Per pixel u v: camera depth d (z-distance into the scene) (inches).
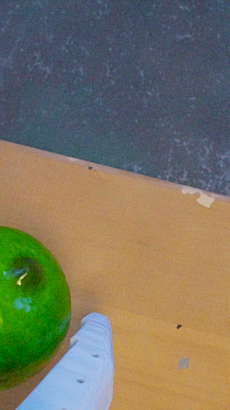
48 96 36.50
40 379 6.70
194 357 6.62
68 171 6.65
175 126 36.21
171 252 6.61
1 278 4.04
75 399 3.68
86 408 3.63
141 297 6.64
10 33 36.53
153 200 6.61
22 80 36.55
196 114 36.14
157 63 36.18
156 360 6.64
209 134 36.13
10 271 4.08
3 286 4.01
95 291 6.66
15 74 36.56
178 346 6.63
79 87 36.41
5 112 36.63
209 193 6.64
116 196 6.63
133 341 6.65
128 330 6.65
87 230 6.65
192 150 36.19
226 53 36.00
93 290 6.66
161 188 6.61
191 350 6.62
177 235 6.61
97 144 36.43
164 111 36.22
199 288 6.61
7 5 36.51
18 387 6.71
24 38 36.50
